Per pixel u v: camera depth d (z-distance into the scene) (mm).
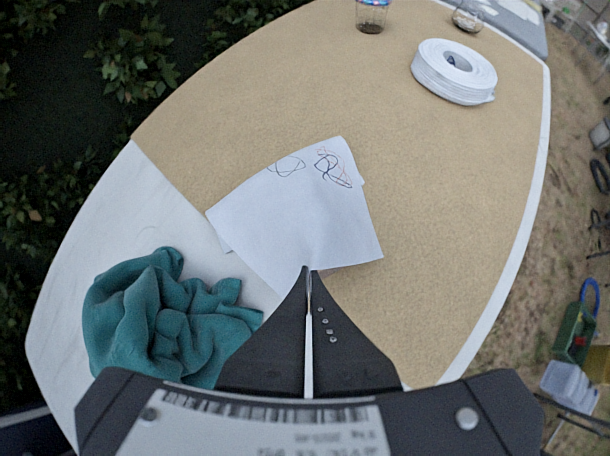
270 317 94
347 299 261
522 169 280
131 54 365
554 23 1717
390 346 241
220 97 370
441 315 243
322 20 425
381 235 277
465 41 382
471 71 294
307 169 242
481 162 290
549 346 738
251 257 231
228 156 329
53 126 333
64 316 290
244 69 387
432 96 331
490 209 270
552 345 740
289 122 335
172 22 425
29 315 399
